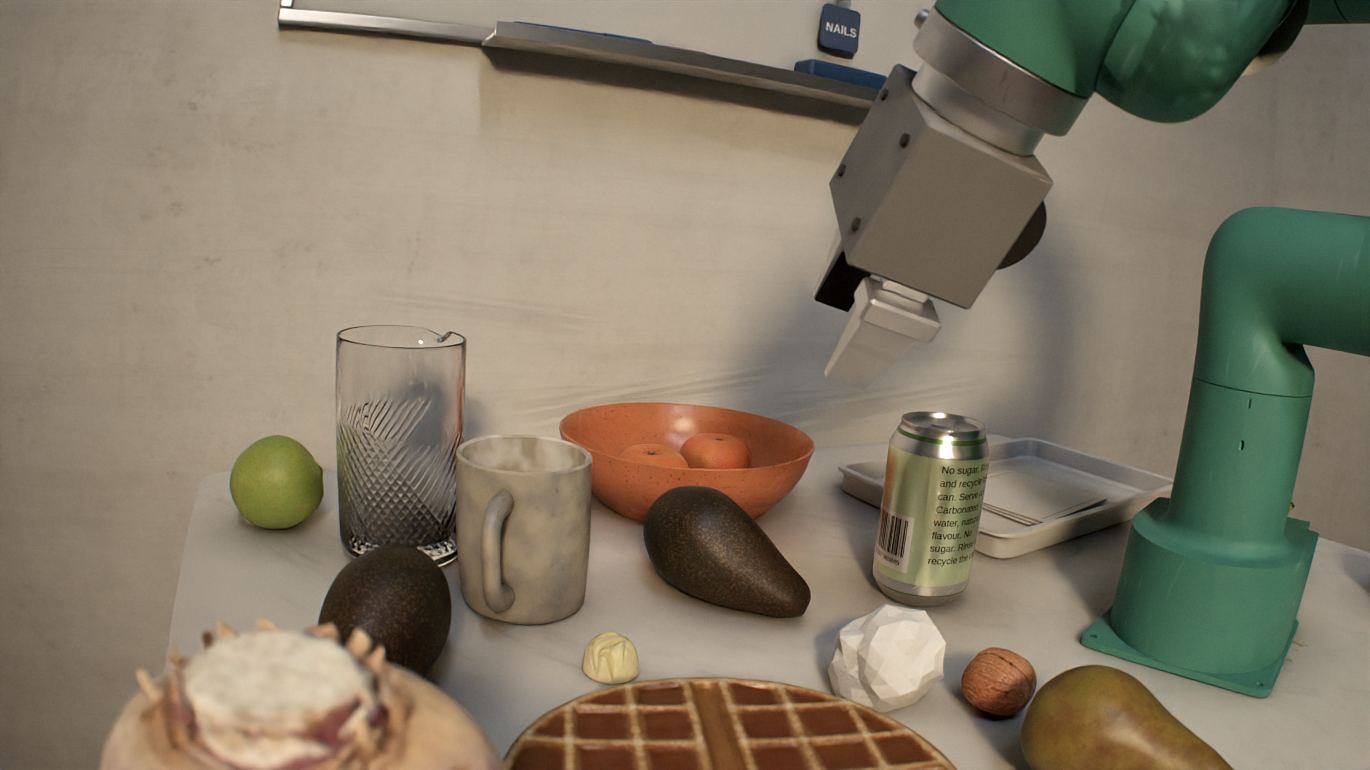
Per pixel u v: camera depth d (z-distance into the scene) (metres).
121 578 0.548
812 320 0.928
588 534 0.470
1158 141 1.245
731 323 0.873
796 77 0.797
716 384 0.874
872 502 0.734
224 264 0.588
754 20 0.821
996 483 0.811
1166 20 0.275
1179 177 1.291
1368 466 1.302
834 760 0.296
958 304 0.373
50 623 0.501
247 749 0.101
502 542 0.429
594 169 0.767
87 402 0.523
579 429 0.711
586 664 0.399
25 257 0.475
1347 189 1.353
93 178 0.506
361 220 0.654
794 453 0.731
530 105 0.723
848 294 0.446
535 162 0.735
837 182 0.404
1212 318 0.461
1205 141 1.327
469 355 0.726
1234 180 1.401
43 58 0.457
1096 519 0.698
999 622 0.514
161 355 0.563
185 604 0.364
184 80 0.542
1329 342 0.413
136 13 0.503
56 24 0.458
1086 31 0.294
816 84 0.811
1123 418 1.290
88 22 0.477
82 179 0.500
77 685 0.516
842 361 0.387
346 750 0.110
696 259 0.841
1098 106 1.150
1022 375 1.133
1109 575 0.603
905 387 1.017
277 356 0.626
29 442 0.489
